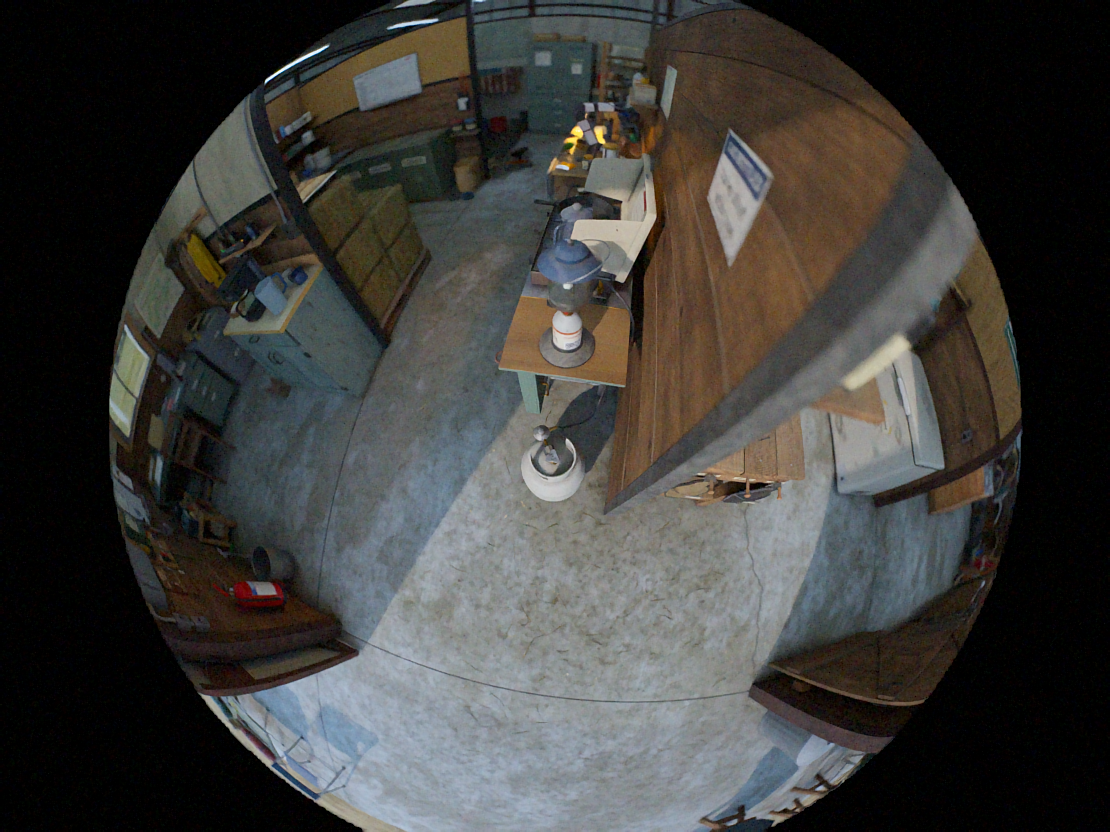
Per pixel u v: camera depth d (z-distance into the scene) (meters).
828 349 0.217
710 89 0.405
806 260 0.241
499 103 3.354
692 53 0.432
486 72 2.636
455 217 2.685
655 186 1.253
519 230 2.571
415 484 1.746
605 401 1.956
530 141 3.537
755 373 0.359
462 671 1.355
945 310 0.889
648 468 0.886
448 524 1.671
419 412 1.911
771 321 0.323
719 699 1.265
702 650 1.409
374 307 1.880
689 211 0.687
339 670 1.250
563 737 1.201
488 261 2.407
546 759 1.124
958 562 1.253
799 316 0.264
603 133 1.740
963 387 0.789
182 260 0.732
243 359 1.937
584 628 1.480
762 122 0.253
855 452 1.573
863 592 1.433
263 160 0.527
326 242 1.247
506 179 2.992
